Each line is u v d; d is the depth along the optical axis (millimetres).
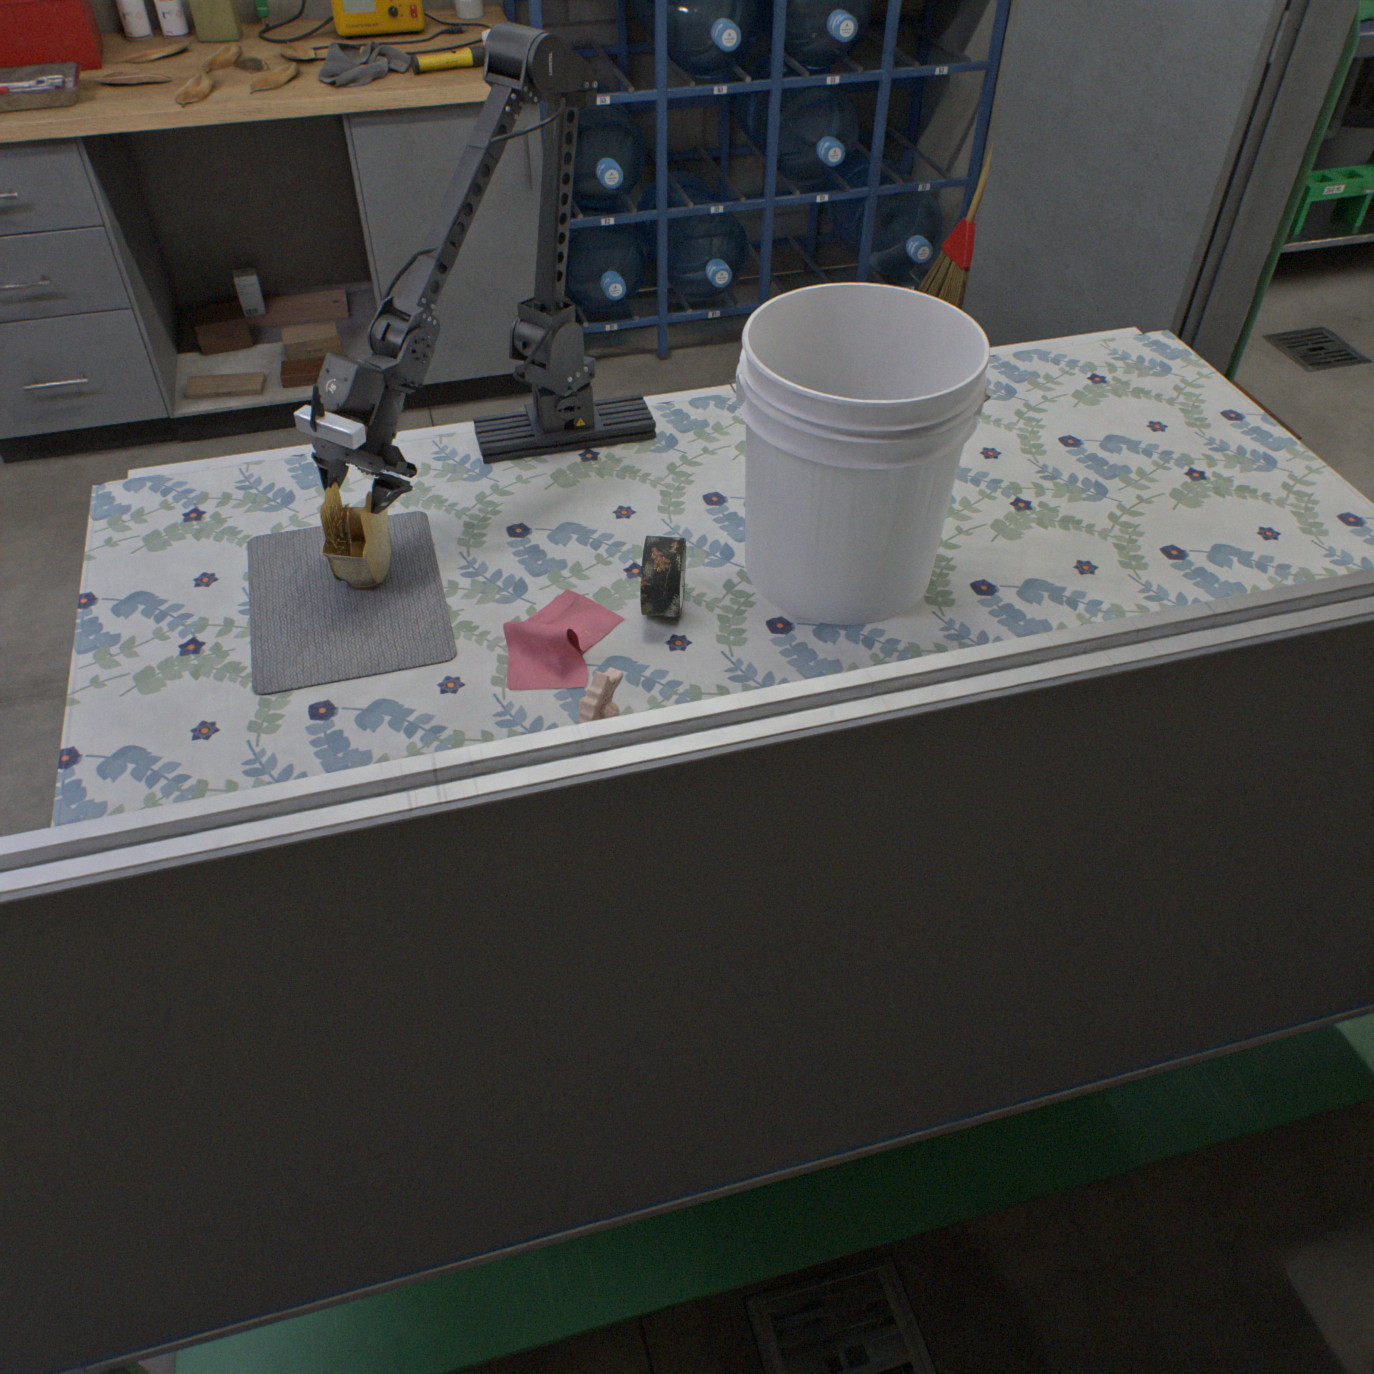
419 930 699
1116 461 1909
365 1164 873
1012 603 1657
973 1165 1578
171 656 1570
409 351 1537
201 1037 712
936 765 728
